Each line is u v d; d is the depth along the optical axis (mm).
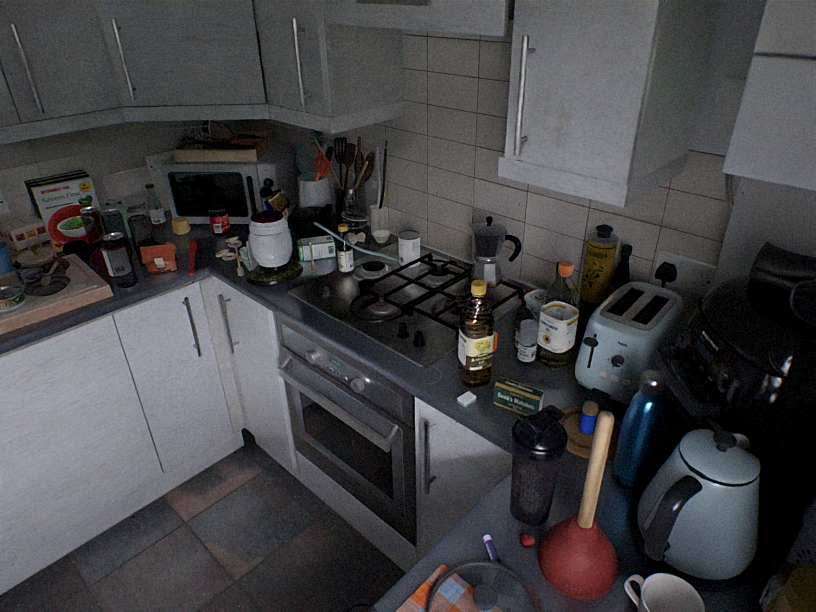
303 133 2350
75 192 2056
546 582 944
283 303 1748
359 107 1767
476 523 1046
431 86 1799
